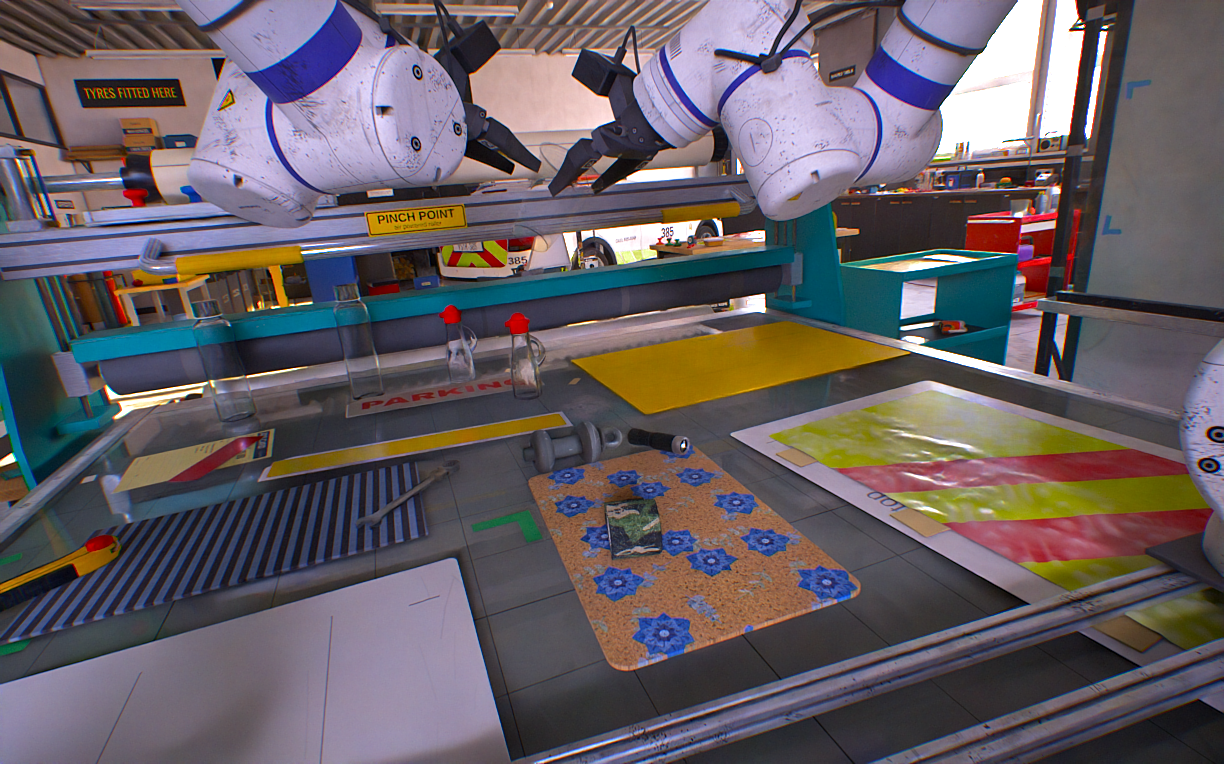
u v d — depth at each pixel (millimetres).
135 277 5341
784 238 1618
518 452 919
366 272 8169
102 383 1150
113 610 592
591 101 11221
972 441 797
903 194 7398
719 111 598
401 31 8802
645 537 579
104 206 9040
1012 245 4489
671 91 612
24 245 1025
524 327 1089
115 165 8961
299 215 539
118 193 9060
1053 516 616
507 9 6813
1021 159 6605
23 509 844
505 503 767
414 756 406
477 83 10442
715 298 1547
